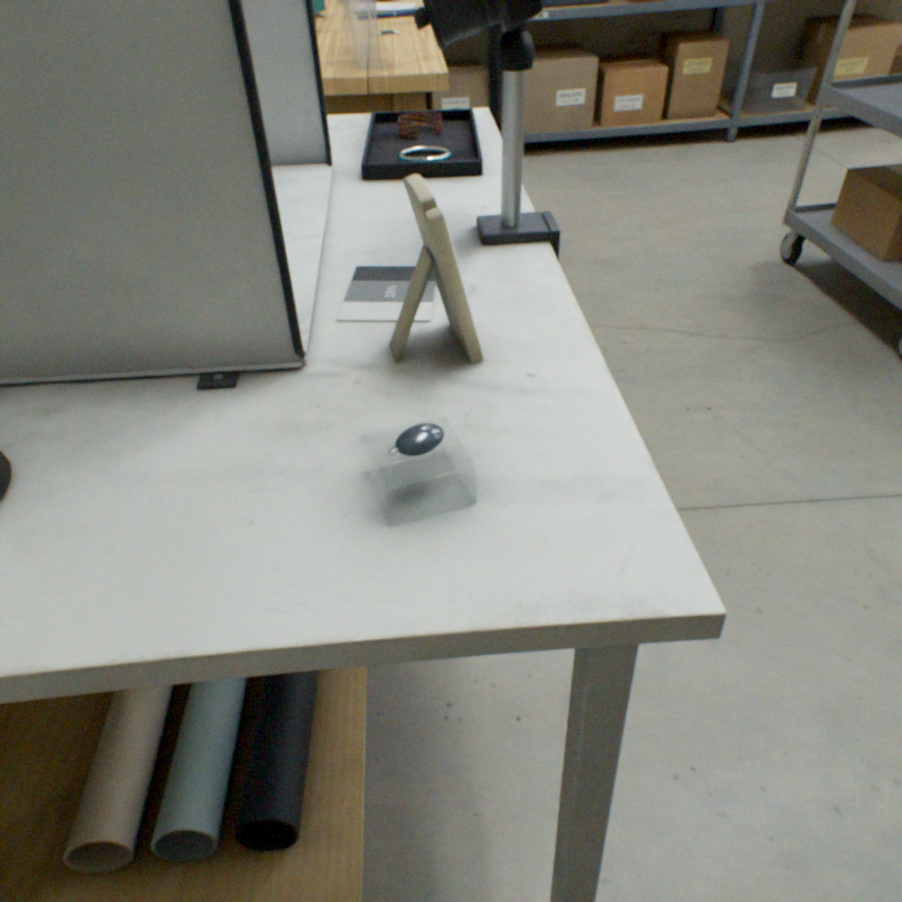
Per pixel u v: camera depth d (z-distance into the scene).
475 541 0.447
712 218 2.864
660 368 2.033
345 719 0.857
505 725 1.197
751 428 1.805
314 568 0.434
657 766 1.141
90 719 0.872
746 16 3.707
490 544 0.445
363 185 0.970
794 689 1.241
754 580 1.426
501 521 0.461
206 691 0.826
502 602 0.409
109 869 0.744
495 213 0.878
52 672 0.386
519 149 0.768
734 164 3.339
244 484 0.496
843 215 2.321
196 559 0.443
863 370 1.991
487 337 0.645
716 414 1.855
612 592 0.413
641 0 3.236
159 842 0.738
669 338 2.160
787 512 1.571
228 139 0.505
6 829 0.781
